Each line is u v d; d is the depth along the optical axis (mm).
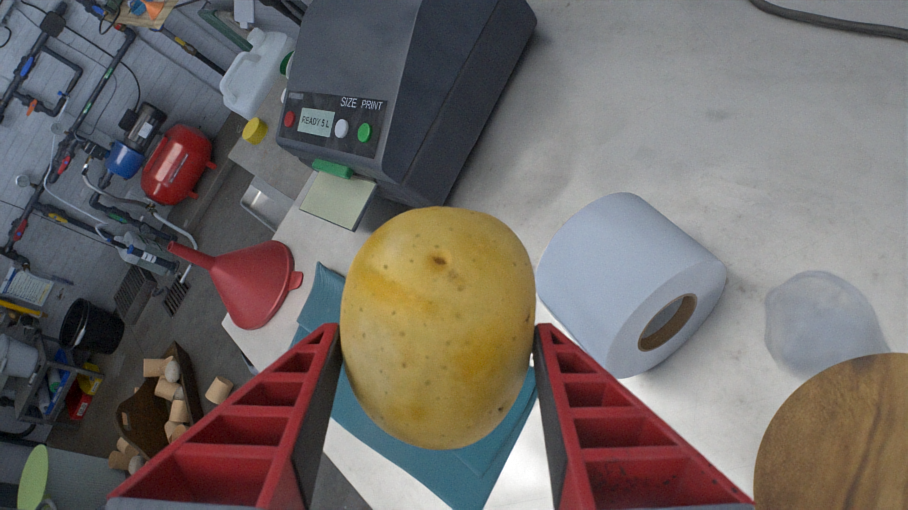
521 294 146
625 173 426
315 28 535
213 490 123
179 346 2305
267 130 991
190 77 2811
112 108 2611
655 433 125
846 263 311
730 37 415
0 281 2524
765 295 333
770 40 394
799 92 366
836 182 331
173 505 103
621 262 297
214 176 2753
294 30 1885
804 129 355
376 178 493
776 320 324
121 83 2596
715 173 383
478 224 148
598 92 472
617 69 469
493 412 151
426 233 142
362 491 455
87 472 2164
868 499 212
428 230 143
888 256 298
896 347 279
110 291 2936
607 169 437
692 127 407
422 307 138
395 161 460
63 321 2781
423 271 138
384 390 145
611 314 293
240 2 604
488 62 503
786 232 339
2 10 2040
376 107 457
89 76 2484
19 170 2420
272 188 1569
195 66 2847
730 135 386
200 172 2728
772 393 310
